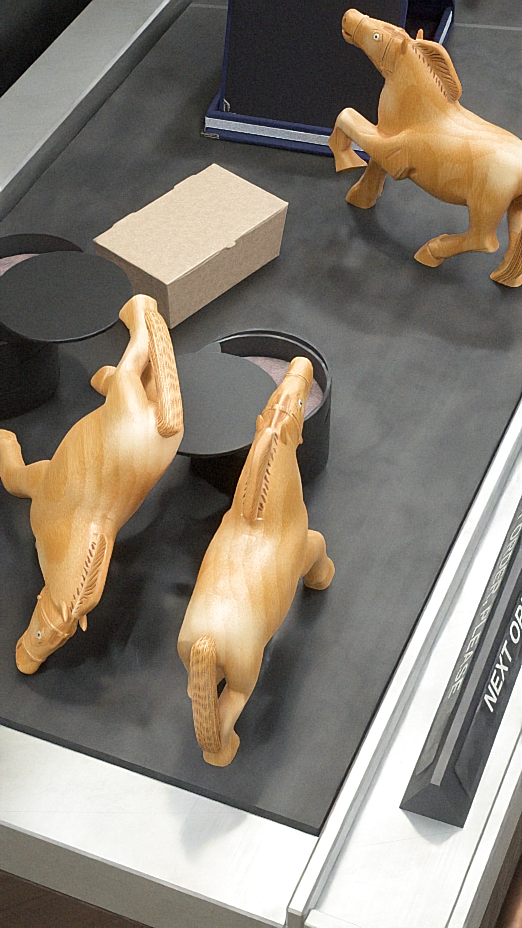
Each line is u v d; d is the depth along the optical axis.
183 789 1.137
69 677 1.204
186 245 1.459
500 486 1.315
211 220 1.484
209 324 1.473
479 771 1.138
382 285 1.509
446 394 1.408
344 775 1.144
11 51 1.737
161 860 1.097
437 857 1.097
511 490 1.327
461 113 1.441
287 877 1.087
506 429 1.381
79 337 1.297
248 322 1.475
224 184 1.521
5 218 1.582
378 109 1.479
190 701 1.188
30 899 1.175
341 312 1.483
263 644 1.096
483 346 1.451
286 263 1.532
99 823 1.117
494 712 1.163
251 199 1.505
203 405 1.242
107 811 1.123
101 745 1.163
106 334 1.465
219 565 1.092
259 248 1.505
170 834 1.110
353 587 1.261
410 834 1.109
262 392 1.252
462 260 1.533
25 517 1.313
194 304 1.475
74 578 1.163
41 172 1.641
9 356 1.346
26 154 1.610
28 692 1.195
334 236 1.559
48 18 1.792
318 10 1.606
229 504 1.322
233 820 1.117
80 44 1.746
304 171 1.631
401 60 1.429
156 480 1.163
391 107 1.457
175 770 1.148
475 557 1.278
